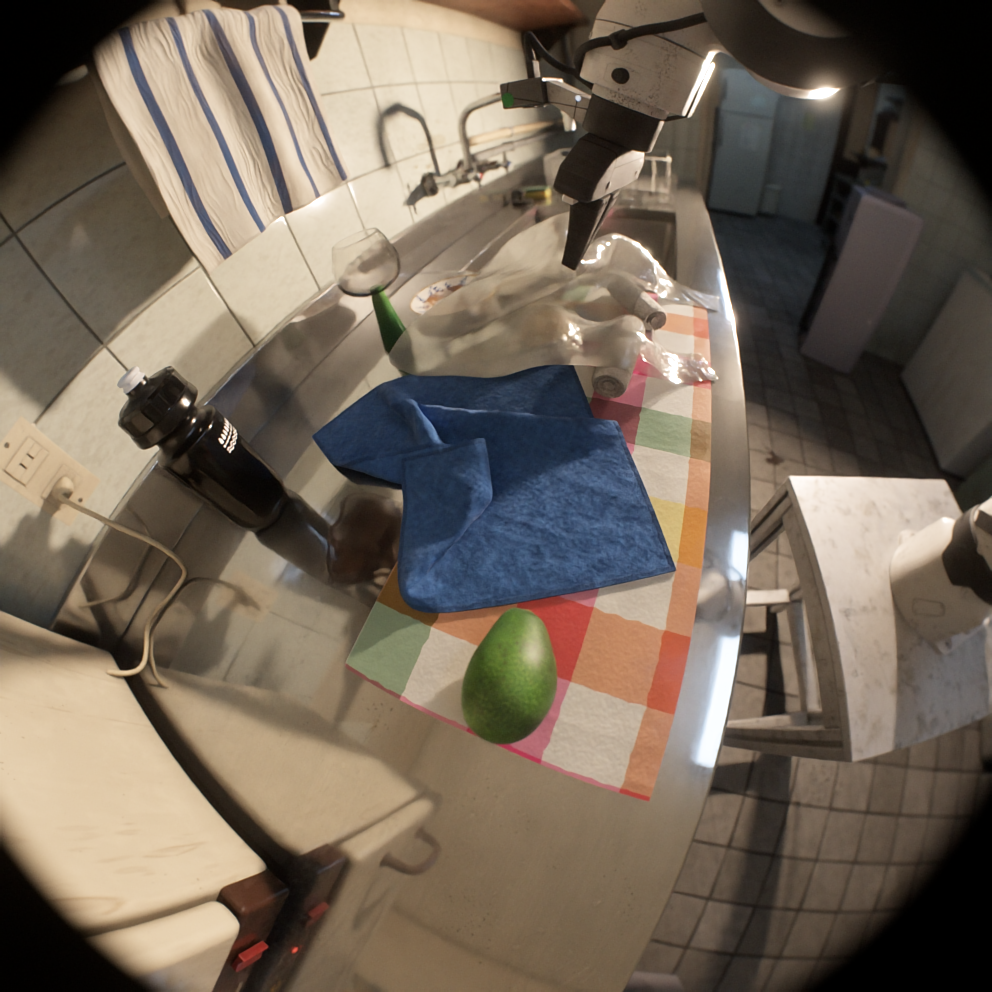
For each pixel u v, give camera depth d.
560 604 0.246
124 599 0.299
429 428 0.339
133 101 0.107
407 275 0.629
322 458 0.383
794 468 1.134
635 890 0.132
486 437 0.340
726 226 2.643
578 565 0.257
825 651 0.306
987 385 0.607
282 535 0.332
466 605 0.257
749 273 2.025
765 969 0.315
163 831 0.122
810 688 0.643
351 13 0.270
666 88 0.133
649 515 0.268
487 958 0.120
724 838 0.591
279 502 0.333
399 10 0.325
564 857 0.154
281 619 0.280
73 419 0.231
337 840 0.175
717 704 0.185
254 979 0.103
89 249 0.190
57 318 0.187
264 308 0.412
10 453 0.175
